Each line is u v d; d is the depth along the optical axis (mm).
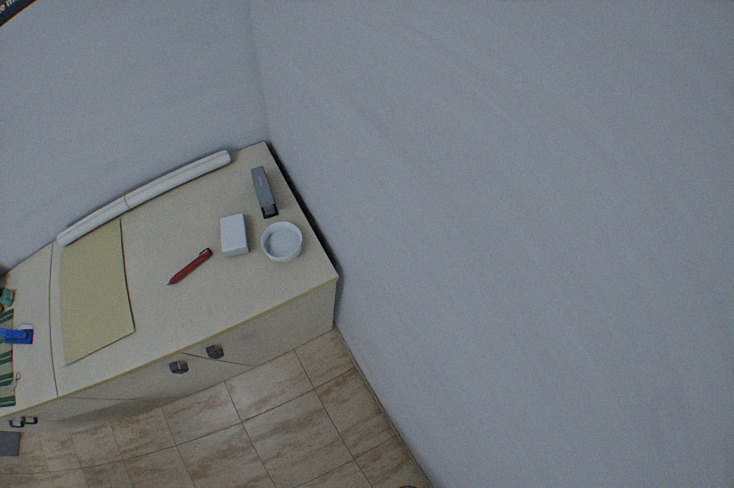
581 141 82
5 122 245
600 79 63
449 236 198
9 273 432
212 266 517
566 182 97
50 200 440
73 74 305
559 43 71
